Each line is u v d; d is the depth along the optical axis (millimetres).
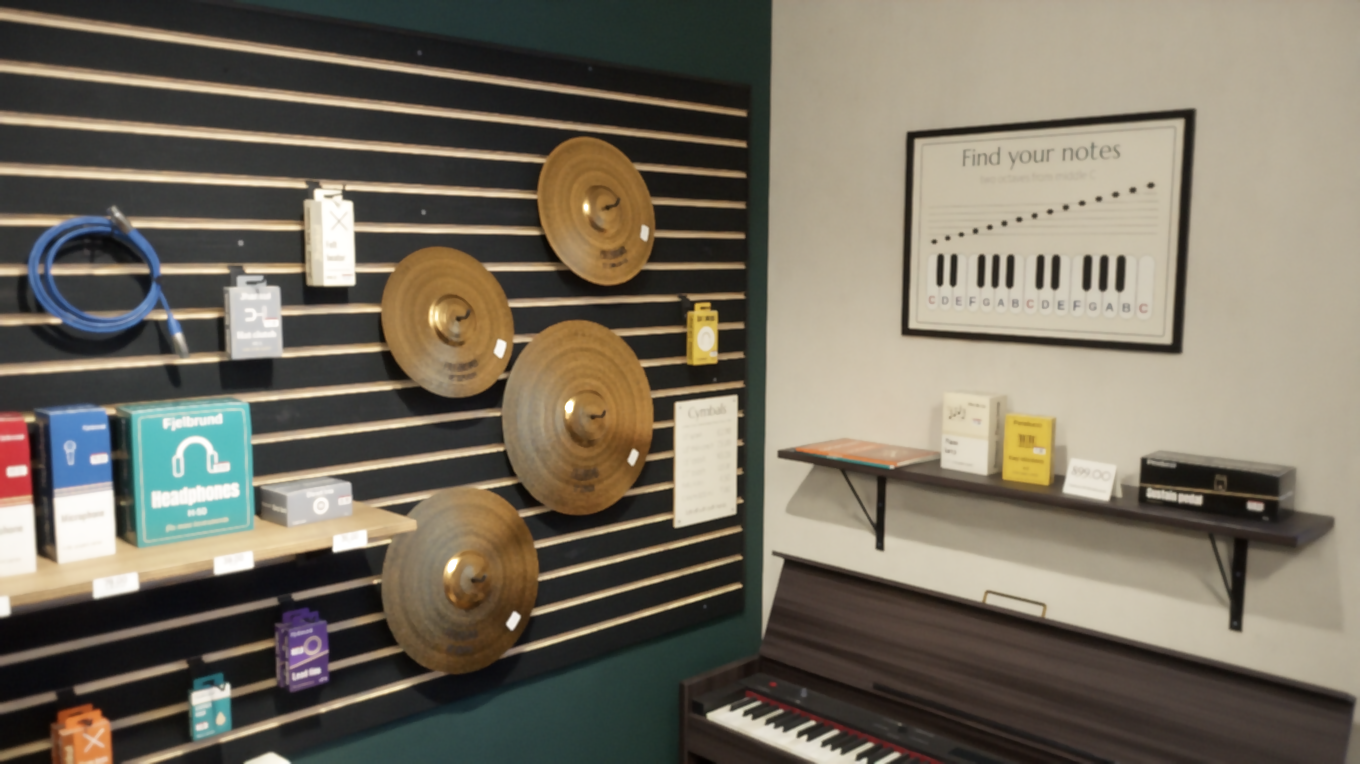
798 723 2651
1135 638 2388
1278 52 2109
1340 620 2108
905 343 2736
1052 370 2474
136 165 1868
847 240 2834
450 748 2434
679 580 2859
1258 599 2208
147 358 1920
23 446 1660
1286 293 2131
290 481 2105
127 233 1810
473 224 2338
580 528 2613
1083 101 2379
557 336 2505
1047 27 2423
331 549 2061
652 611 2809
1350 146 2038
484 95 2329
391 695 2298
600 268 2496
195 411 1858
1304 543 2142
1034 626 2447
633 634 2762
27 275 1770
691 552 2881
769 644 2890
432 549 2300
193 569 1749
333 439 2159
